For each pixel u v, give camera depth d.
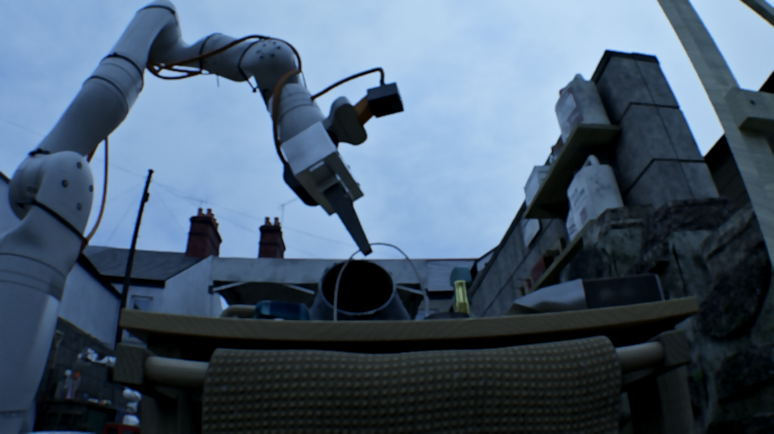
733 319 0.492
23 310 0.359
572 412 0.290
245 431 0.253
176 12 0.757
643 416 0.408
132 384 0.255
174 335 0.341
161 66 0.681
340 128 0.616
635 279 0.461
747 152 0.418
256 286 4.873
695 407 0.542
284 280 4.067
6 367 0.332
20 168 0.436
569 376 0.304
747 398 0.443
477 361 0.308
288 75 0.649
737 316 0.485
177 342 0.350
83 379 4.245
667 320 0.426
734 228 0.546
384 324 0.375
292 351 0.299
